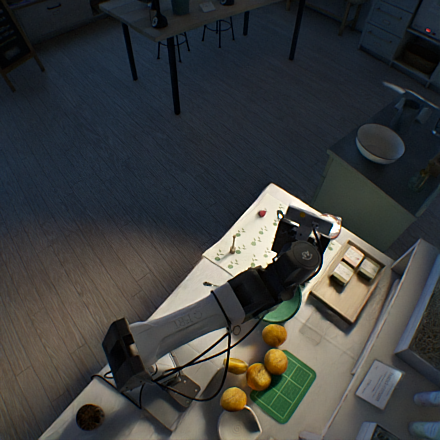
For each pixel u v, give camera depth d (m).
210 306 0.496
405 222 1.155
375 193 1.206
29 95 2.742
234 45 3.211
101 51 3.158
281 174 2.207
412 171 1.207
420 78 2.938
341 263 1.011
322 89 2.795
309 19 3.671
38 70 2.985
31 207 2.034
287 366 0.867
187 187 2.133
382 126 1.245
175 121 2.500
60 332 1.593
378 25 2.911
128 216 2.002
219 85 2.782
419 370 0.666
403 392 0.652
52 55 3.148
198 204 2.058
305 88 2.792
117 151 2.315
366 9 3.326
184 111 2.570
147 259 1.842
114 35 3.364
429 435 0.544
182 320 0.481
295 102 2.667
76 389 1.441
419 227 1.984
